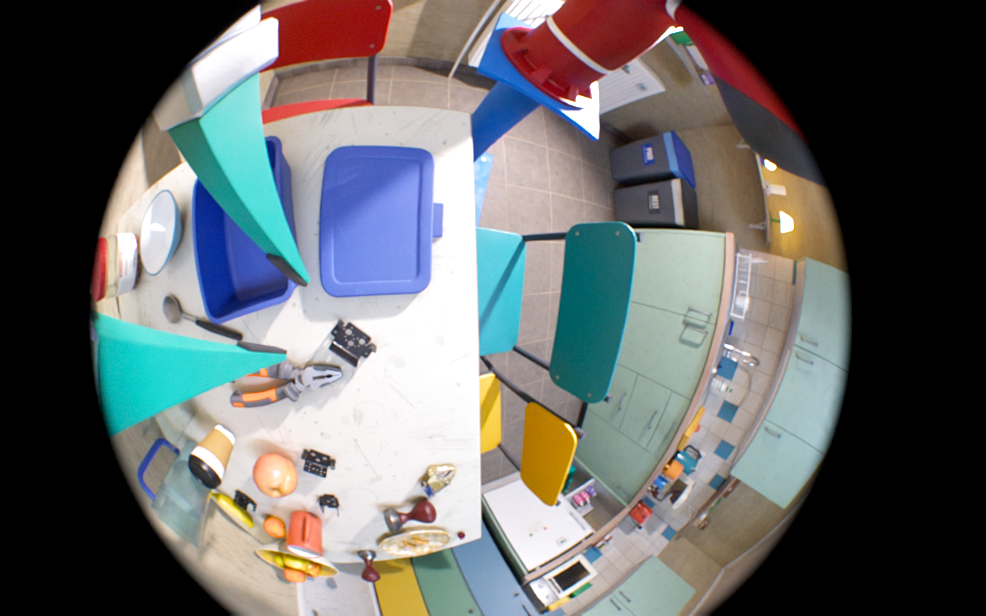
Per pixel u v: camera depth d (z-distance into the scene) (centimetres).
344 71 53.2
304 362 23.8
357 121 18.5
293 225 18.6
